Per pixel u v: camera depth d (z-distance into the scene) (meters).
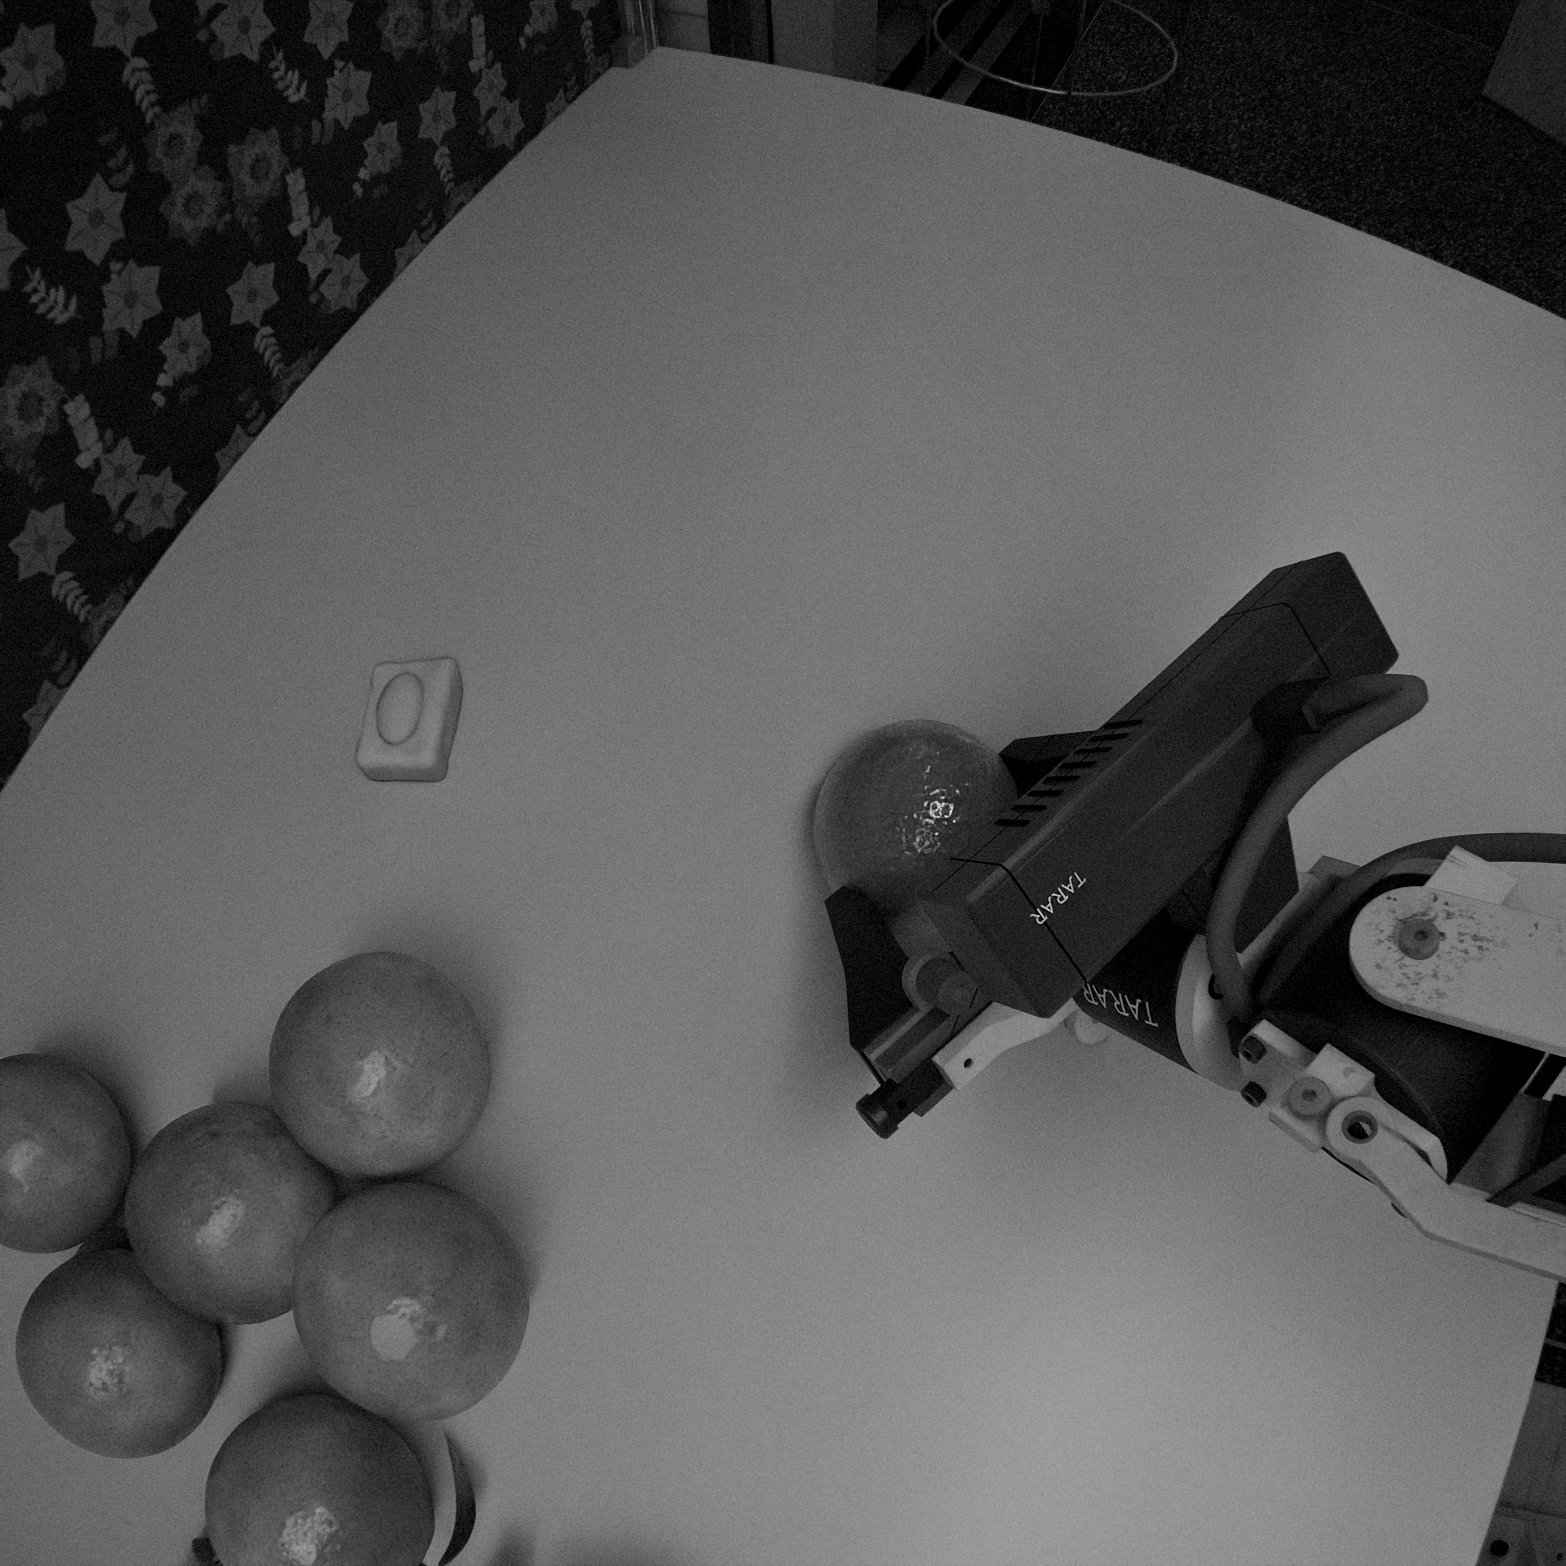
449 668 0.452
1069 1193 0.380
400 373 0.558
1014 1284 0.366
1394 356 0.561
